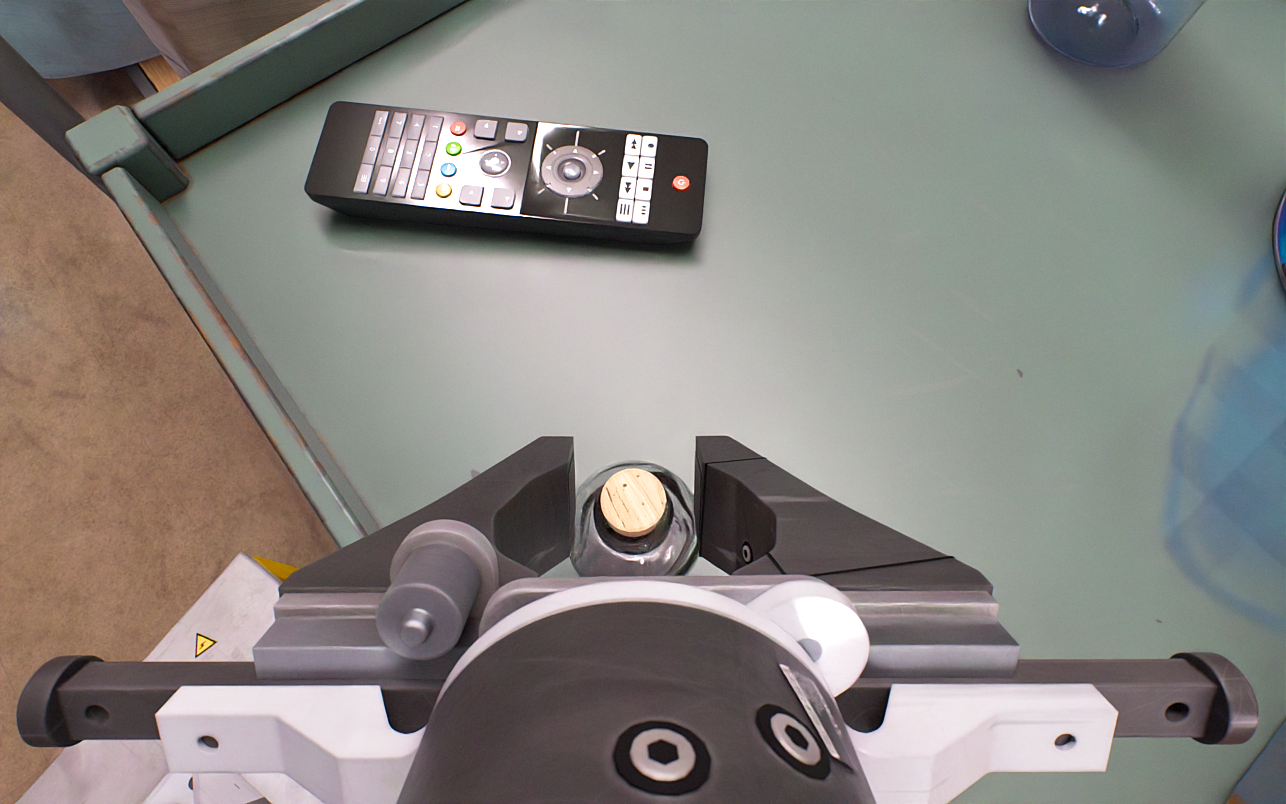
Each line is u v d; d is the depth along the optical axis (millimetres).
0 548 1066
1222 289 298
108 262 1236
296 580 117
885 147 323
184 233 309
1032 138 325
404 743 93
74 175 1299
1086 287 298
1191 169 318
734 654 77
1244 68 338
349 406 281
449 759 68
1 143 1324
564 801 56
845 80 337
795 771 63
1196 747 238
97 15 1152
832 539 131
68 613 1034
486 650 85
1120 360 287
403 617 98
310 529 1075
